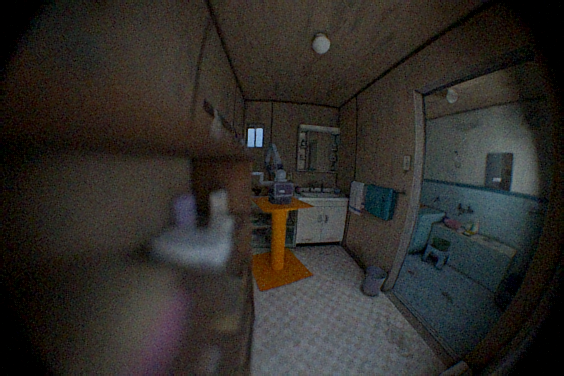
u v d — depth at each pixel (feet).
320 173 7.711
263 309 3.299
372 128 4.684
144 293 0.431
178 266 1.087
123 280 0.453
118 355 0.184
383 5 1.414
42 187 0.304
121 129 0.347
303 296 3.790
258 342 2.347
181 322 0.586
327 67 3.985
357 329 2.520
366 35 2.349
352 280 4.329
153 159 1.432
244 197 2.508
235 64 4.001
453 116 4.476
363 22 1.997
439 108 4.557
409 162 3.147
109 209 0.858
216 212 2.034
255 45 3.159
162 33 1.066
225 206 2.312
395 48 2.453
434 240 4.596
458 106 3.729
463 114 3.906
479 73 1.093
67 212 0.480
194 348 0.464
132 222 1.119
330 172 7.734
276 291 3.991
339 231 6.584
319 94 6.012
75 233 0.524
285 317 3.065
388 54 2.755
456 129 4.445
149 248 1.247
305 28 2.496
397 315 2.622
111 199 0.883
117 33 0.555
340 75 4.324
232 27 2.454
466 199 4.112
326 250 6.392
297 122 7.250
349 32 2.393
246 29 2.559
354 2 1.559
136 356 0.236
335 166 7.532
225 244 1.328
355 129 5.832
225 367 0.975
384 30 2.029
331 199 6.255
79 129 0.243
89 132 0.296
